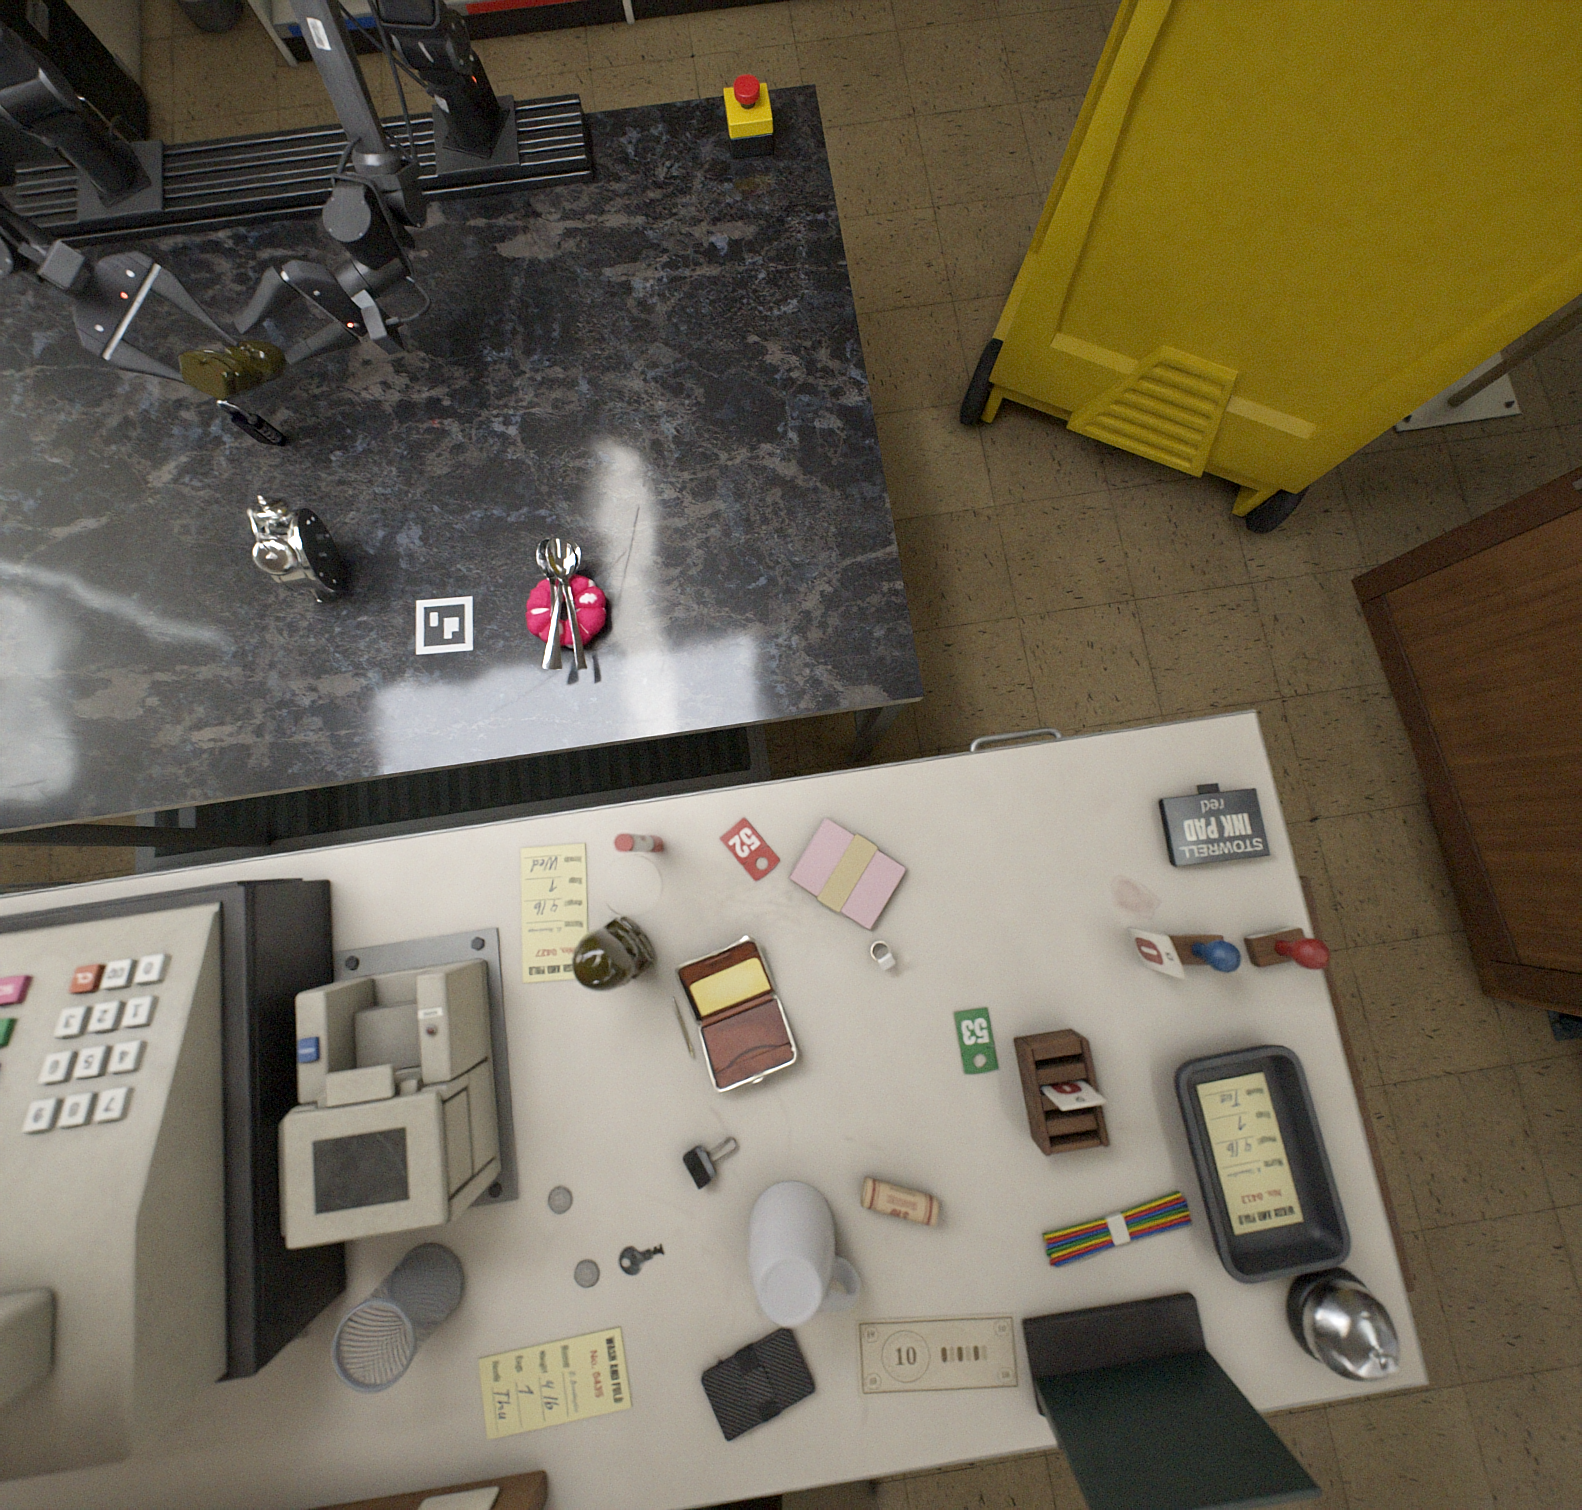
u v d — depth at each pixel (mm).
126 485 1014
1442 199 961
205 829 1463
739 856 730
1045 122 1961
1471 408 1806
